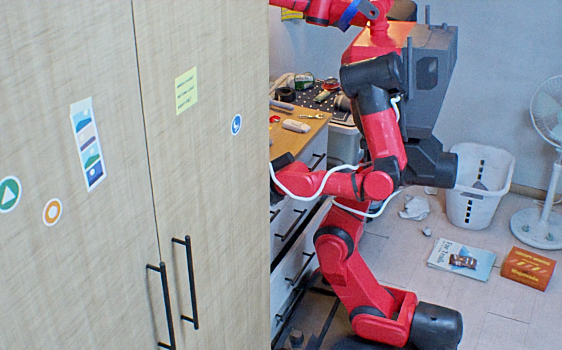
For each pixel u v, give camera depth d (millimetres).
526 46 3207
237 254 1743
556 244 3209
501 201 3562
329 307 2630
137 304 1339
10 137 910
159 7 1162
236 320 1846
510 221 3377
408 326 2382
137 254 1295
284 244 2511
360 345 2493
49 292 1070
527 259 3035
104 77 1072
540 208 3457
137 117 1186
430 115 1895
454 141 3636
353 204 2195
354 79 1734
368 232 3336
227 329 1802
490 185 3570
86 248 1138
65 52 972
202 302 1618
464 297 2951
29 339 1047
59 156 1017
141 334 1381
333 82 2910
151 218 1312
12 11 854
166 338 1489
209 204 1528
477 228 3340
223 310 1747
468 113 3519
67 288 1113
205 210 1517
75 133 1039
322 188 1852
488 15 3212
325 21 2189
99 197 1139
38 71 930
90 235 1140
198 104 1373
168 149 1309
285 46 3197
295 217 2550
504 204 3540
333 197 2797
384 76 1706
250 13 1481
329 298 2672
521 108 3377
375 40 1878
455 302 2925
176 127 1316
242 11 1445
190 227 1470
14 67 884
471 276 3048
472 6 3224
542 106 2993
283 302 2537
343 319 2606
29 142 948
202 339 1669
